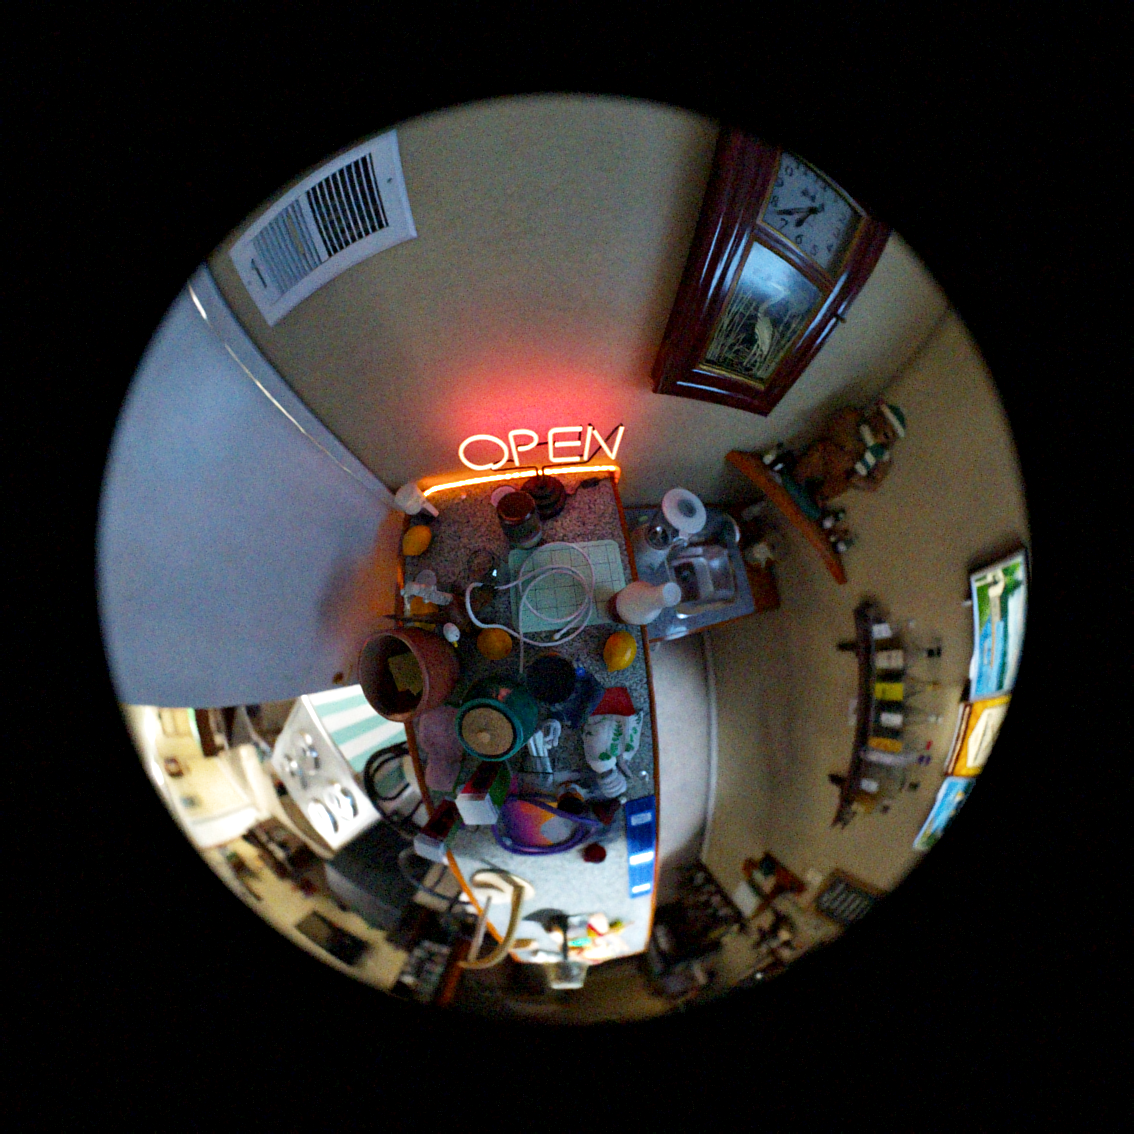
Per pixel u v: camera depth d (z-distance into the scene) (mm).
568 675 372
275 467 242
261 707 985
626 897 225
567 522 616
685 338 233
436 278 143
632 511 942
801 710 588
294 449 274
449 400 374
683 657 1477
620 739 423
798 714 598
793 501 541
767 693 837
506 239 111
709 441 560
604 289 199
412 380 303
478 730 319
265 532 259
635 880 259
